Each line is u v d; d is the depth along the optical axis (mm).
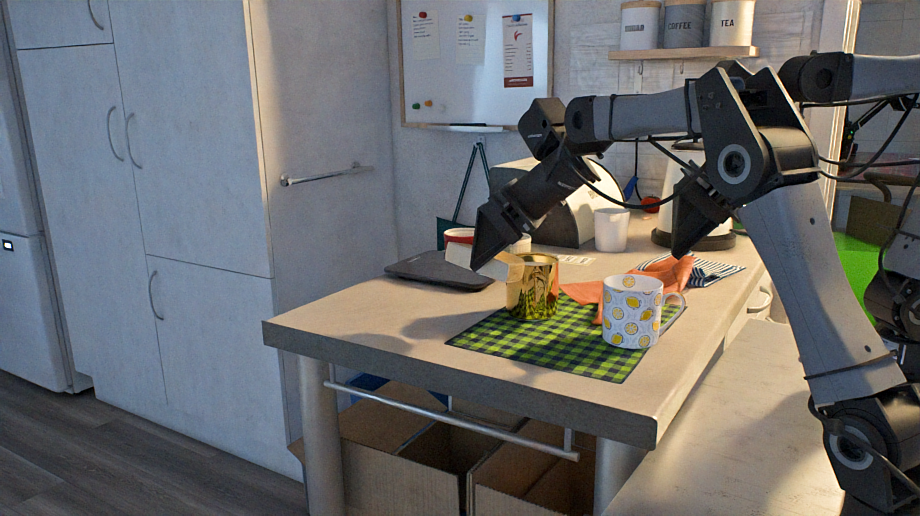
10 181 2468
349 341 944
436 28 2103
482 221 900
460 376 847
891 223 2202
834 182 1649
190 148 1966
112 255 2328
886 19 4400
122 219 2243
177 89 1935
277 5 1810
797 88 787
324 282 2106
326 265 2104
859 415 549
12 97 2411
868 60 772
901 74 779
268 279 1917
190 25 1842
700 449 754
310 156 1985
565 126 845
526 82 1982
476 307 1077
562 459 1330
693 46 1614
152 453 2342
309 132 1969
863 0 4299
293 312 1068
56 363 2660
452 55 2096
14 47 2394
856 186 3347
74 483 2173
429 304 1096
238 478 2185
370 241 2276
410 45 2170
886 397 560
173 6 1860
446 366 855
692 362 858
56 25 2183
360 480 1154
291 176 1931
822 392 574
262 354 2012
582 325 987
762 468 715
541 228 1468
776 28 1607
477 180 2167
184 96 1925
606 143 866
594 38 1848
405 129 2272
